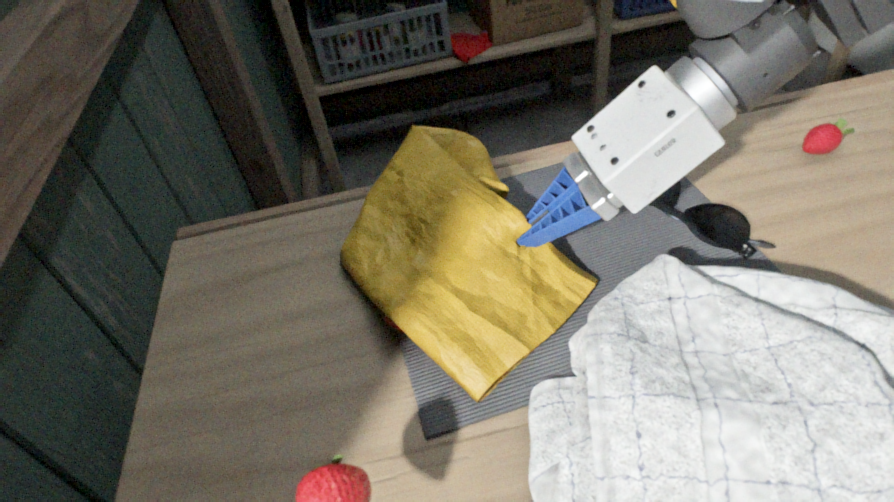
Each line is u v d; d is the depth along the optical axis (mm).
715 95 365
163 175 762
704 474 296
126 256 613
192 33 942
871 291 417
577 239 485
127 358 574
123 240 615
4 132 391
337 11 2021
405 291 427
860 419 290
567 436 350
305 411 402
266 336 454
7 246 368
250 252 527
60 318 479
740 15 335
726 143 558
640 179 390
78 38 520
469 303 410
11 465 392
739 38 346
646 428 309
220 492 367
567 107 2286
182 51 948
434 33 1736
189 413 412
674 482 301
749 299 361
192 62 973
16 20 481
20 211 388
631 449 310
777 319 342
